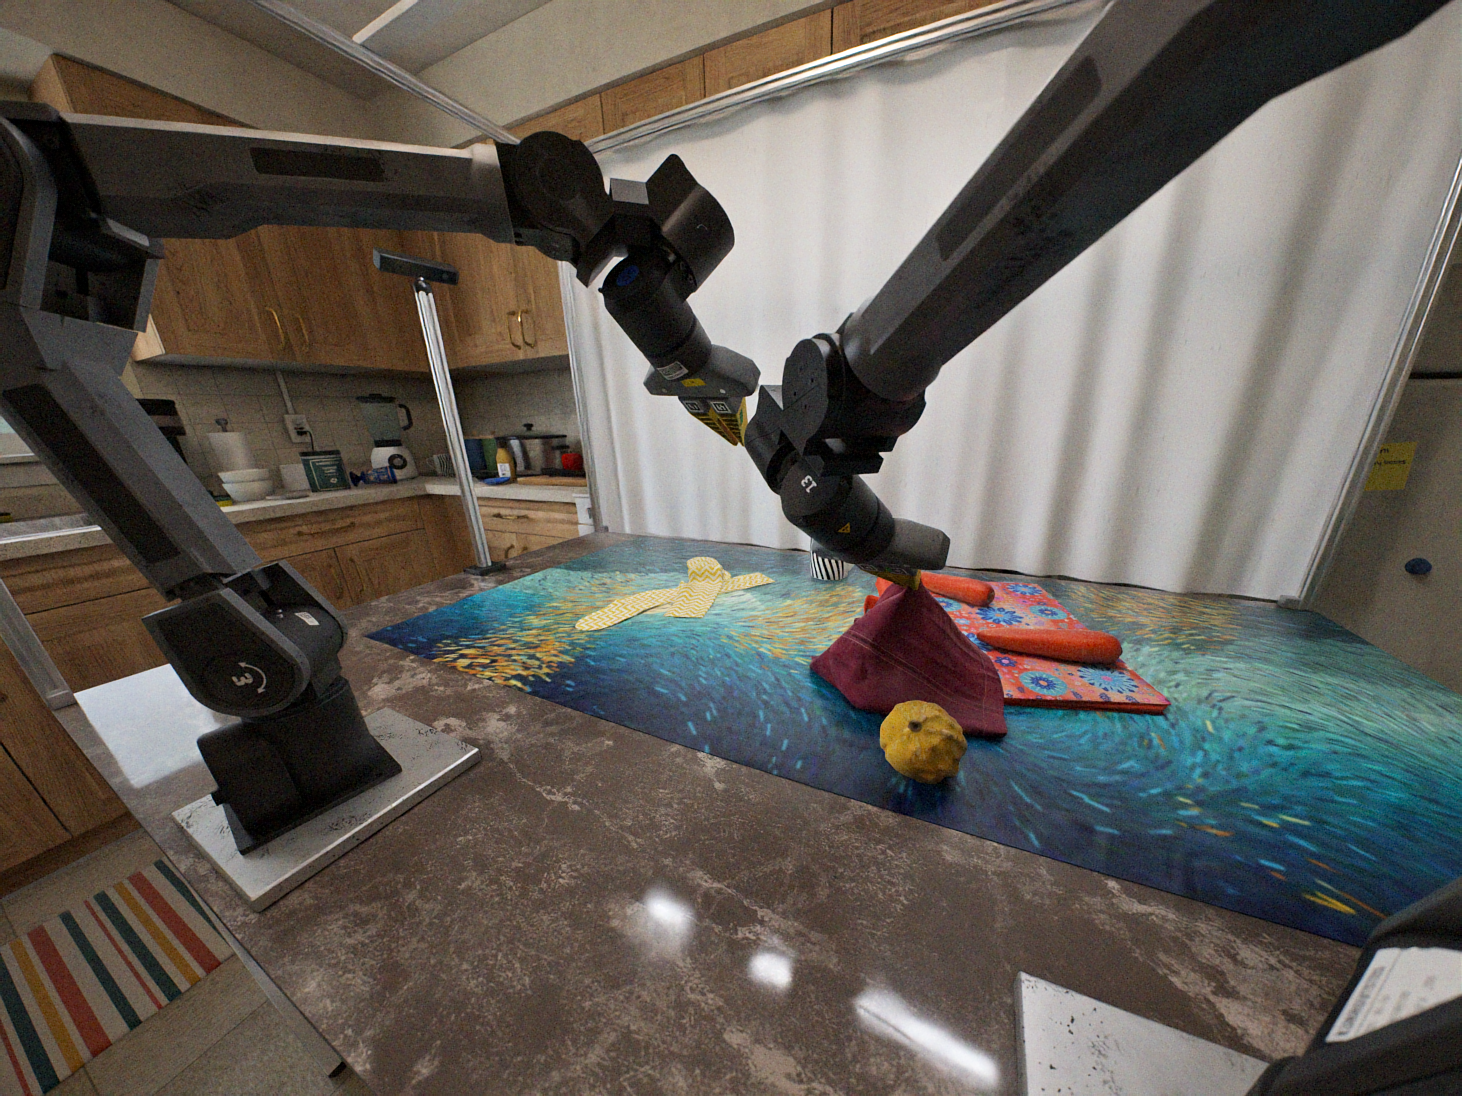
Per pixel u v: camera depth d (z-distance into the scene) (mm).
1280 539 695
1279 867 284
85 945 945
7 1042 777
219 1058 778
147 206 219
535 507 1648
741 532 1105
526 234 304
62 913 1010
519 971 240
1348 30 89
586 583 848
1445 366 611
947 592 705
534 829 330
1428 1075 76
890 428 269
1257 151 568
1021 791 357
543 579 874
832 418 245
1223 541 725
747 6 1111
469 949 250
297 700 315
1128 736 414
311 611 335
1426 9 85
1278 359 631
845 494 298
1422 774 353
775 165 813
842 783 370
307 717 315
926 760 335
